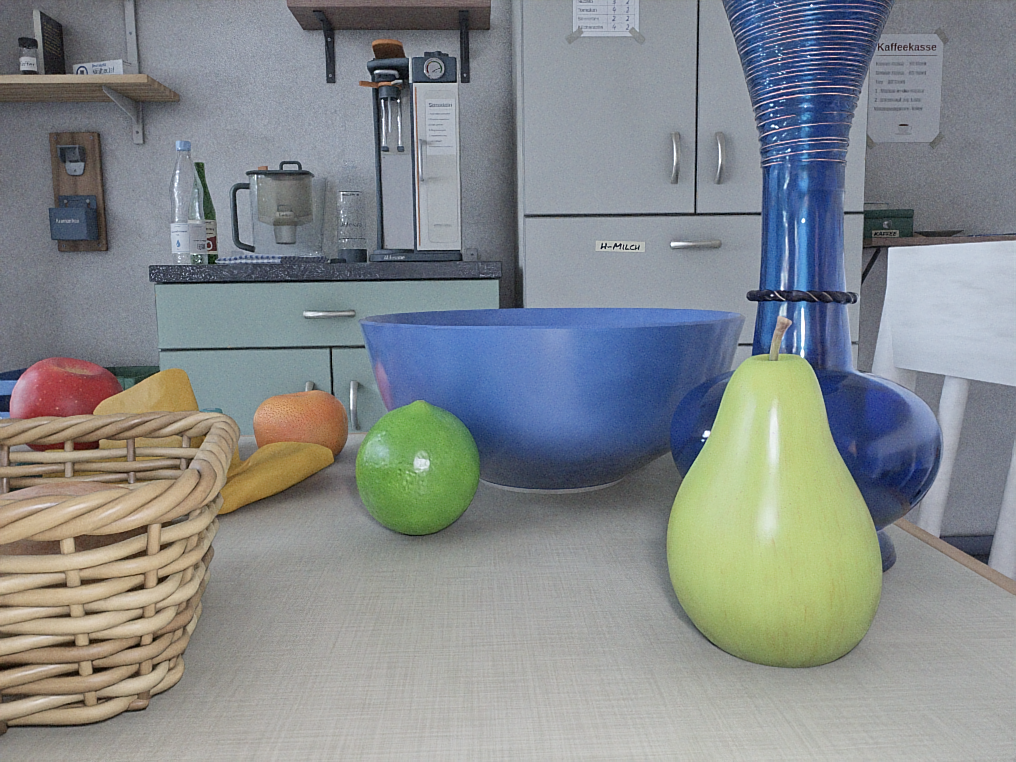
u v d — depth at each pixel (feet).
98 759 0.693
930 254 1.605
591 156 6.110
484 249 7.638
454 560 1.170
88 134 7.302
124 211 7.455
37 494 0.845
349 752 0.699
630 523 1.334
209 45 7.312
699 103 6.097
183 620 0.775
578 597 1.029
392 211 7.009
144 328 7.591
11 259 7.463
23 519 0.653
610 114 6.079
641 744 0.705
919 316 1.642
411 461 1.188
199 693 0.802
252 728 0.738
